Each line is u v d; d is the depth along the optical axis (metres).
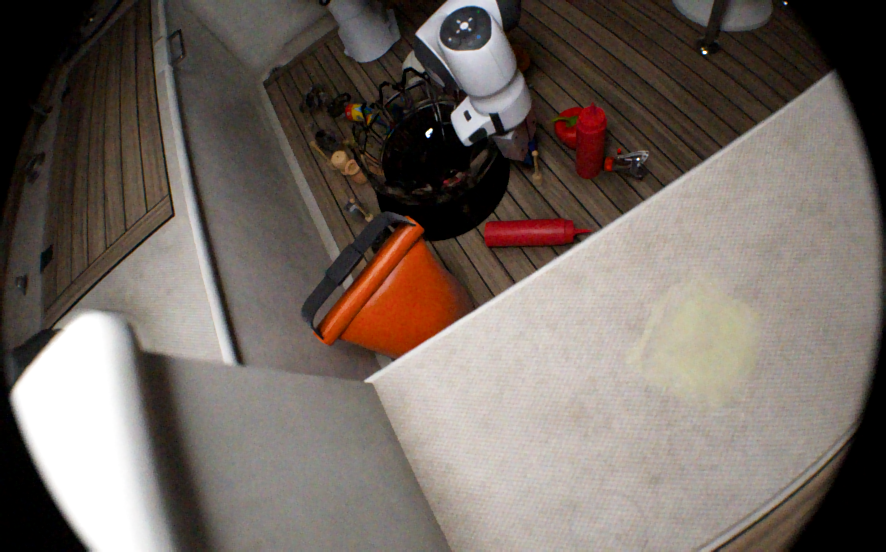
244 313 0.498
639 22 0.886
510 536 0.276
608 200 0.775
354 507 0.217
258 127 1.039
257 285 0.568
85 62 0.887
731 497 0.240
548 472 0.283
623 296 0.306
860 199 0.265
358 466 0.248
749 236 0.289
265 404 0.204
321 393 0.262
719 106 0.761
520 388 0.309
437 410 0.323
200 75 0.846
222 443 0.162
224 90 0.948
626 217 0.326
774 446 0.241
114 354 0.127
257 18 1.189
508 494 0.287
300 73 1.213
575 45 0.920
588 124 0.651
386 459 0.286
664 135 0.780
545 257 0.778
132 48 0.776
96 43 0.910
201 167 0.614
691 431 0.262
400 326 0.570
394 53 1.106
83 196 0.628
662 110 0.798
